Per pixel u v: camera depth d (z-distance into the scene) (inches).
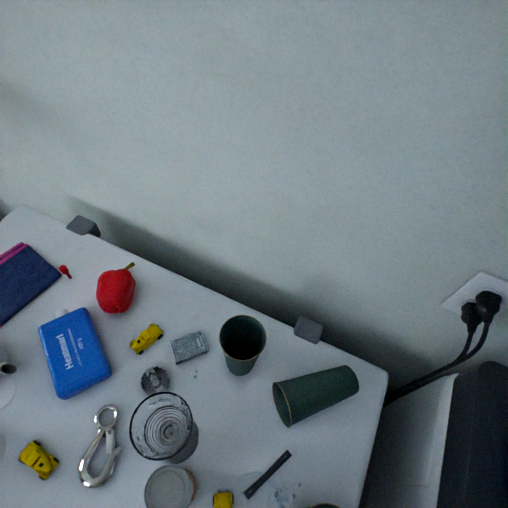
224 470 22.26
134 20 17.17
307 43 14.48
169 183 26.42
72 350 24.57
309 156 18.82
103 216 36.04
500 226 17.03
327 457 23.00
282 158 19.75
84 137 26.70
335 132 17.04
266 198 22.91
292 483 22.09
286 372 25.85
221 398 24.60
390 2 12.24
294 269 27.92
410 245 20.53
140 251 38.77
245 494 21.46
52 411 23.52
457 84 13.26
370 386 25.66
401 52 13.26
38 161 33.04
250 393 24.90
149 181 27.40
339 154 17.90
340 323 31.35
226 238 28.84
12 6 19.90
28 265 29.11
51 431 22.88
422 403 27.39
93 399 24.08
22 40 21.64
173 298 28.58
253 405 24.47
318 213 21.86
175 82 18.96
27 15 19.92
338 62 14.52
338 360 26.58
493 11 11.27
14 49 22.59
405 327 27.30
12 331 26.33
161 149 23.79
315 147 18.21
